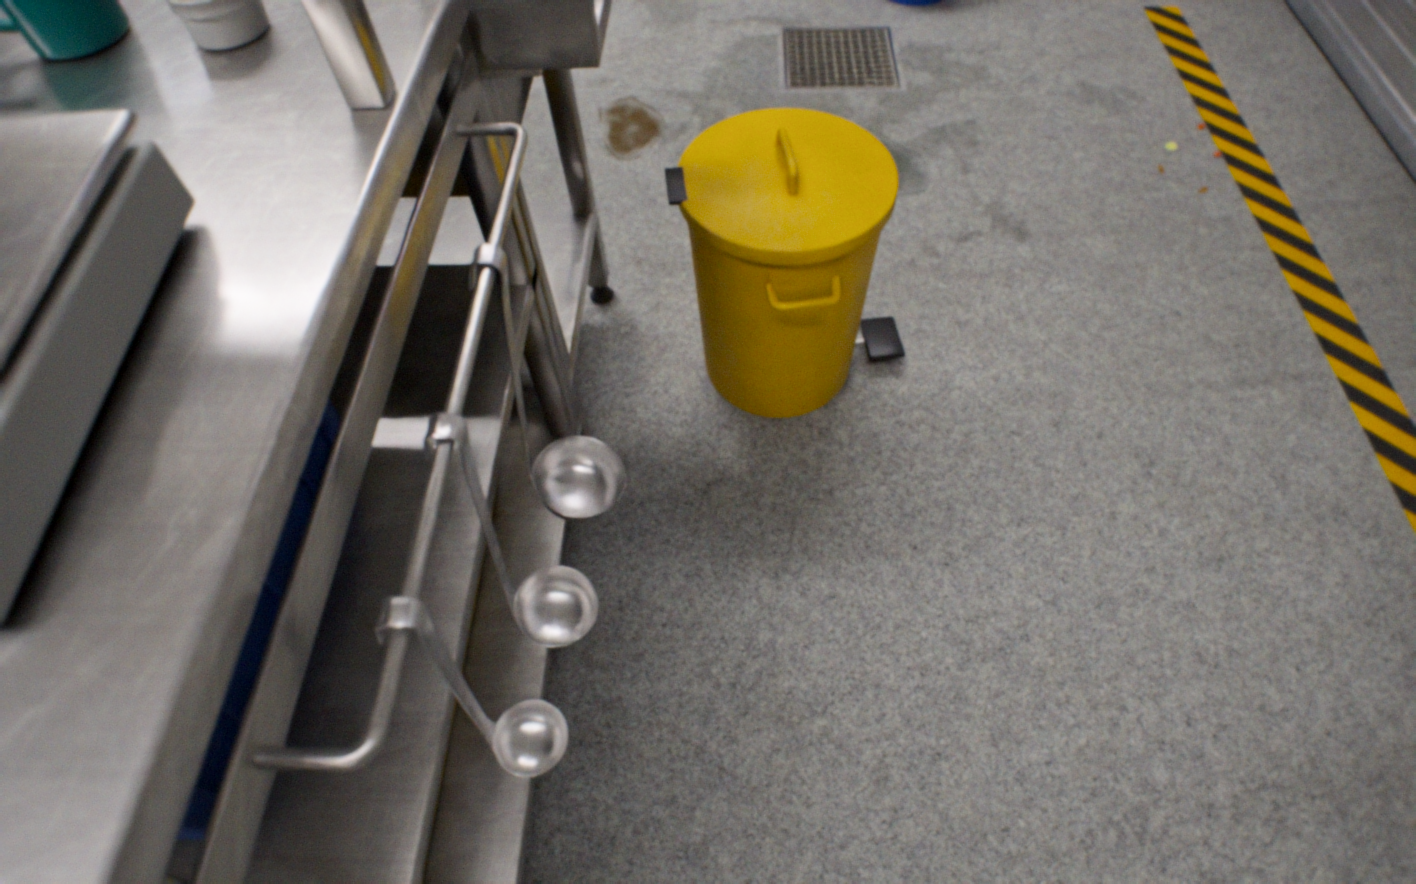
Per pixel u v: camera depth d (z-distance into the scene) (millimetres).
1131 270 1709
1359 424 1477
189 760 360
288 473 442
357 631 758
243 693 686
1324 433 1468
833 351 1390
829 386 1483
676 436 1505
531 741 721
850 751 1186
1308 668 1231
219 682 382
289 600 461
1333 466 1429
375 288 1009
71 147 443
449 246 1460
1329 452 1445
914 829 1124
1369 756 1156
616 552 1376
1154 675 1233
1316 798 1128
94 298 426
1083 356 1583
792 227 1154
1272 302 1649
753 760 1183
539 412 1544
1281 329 1609
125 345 448
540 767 705
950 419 1509
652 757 1189
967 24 2257
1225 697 1211
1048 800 1139
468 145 836
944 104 2050
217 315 477
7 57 649
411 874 643
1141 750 1173
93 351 424
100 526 399
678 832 1131
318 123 580
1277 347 1583
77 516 402
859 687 1238
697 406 1542
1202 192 1840
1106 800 1137
